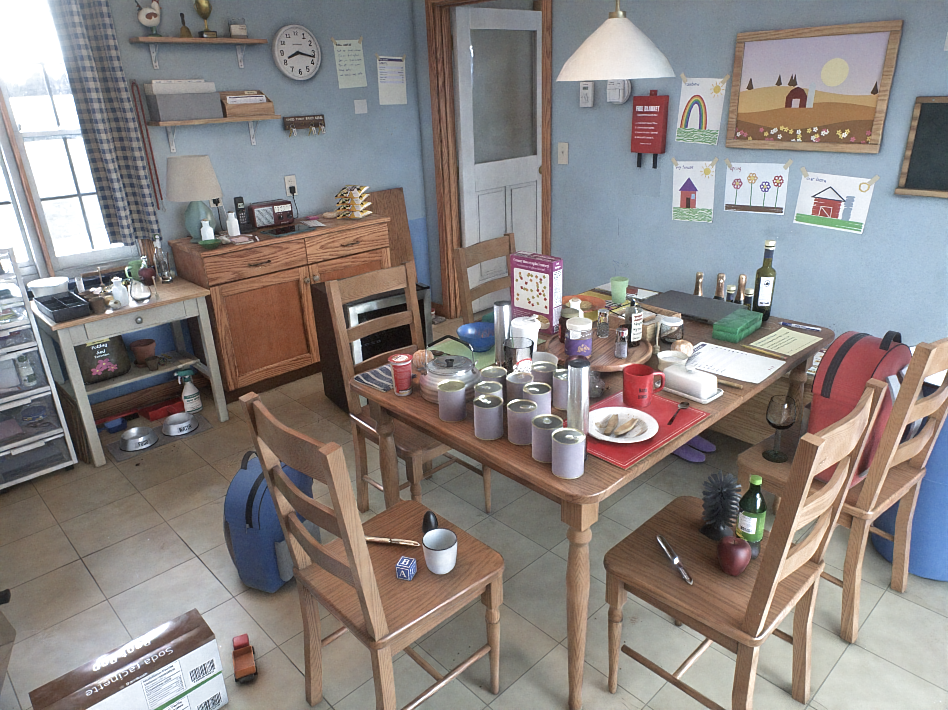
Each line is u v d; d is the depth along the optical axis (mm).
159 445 3264
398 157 4446
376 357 2564
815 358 2831
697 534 1796
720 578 1637
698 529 1805
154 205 3481
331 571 1508
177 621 1844
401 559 1680
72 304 2925
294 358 3795
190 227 3419
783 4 2711
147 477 3006
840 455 1350
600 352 2122
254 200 3840
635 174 3415
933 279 2605
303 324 3786
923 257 2608
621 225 3564
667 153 3255
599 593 2236
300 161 3975
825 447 1299
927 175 2519
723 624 1504
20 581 2398
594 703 1848
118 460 3148
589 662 1976
